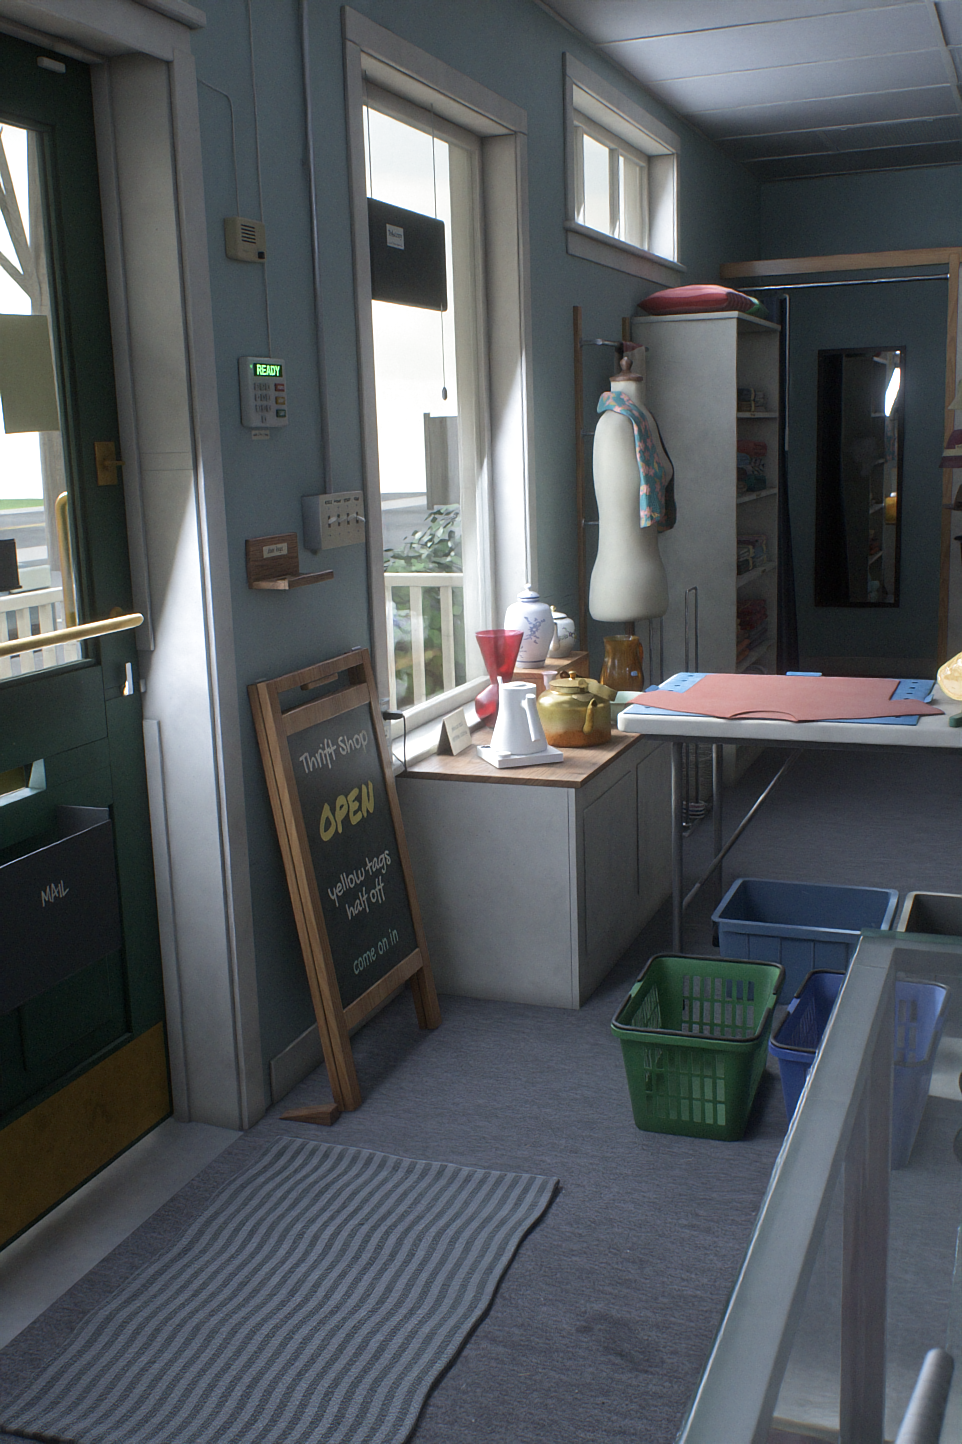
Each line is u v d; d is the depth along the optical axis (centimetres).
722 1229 254.4
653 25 463.8
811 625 810.5
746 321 551.2
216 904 286.9
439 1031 342.5
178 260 262.4
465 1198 266.3
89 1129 272.8
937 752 314.7
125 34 242.8
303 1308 234.2
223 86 274.1
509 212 426.0
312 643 316.9
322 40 309.9
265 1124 298.8
